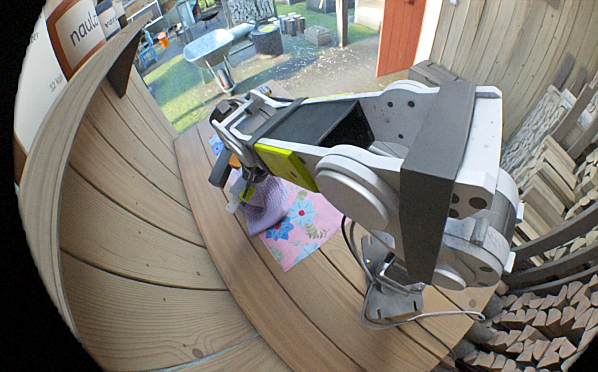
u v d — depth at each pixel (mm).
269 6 3556
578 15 385
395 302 348
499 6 1007
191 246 368
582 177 483
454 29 1491
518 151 1127
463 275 80
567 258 259
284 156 121
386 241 113
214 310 257
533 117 1096
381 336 306
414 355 261
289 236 467
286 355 276
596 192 296
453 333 279
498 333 371
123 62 280
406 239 81
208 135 683
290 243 456
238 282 387
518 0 815
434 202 59
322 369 254
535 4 703
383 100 125
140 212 246
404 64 2311
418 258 86
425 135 70
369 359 269
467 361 361
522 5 812
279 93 810
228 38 2050
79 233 71
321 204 519
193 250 364
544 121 857
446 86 89
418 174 60
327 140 186
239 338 240
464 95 78
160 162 462
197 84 2459
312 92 2149
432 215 61
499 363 206
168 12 5019
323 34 2764
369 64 2490
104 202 152
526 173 802
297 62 2572
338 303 365
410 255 90
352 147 86
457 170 54
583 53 515
